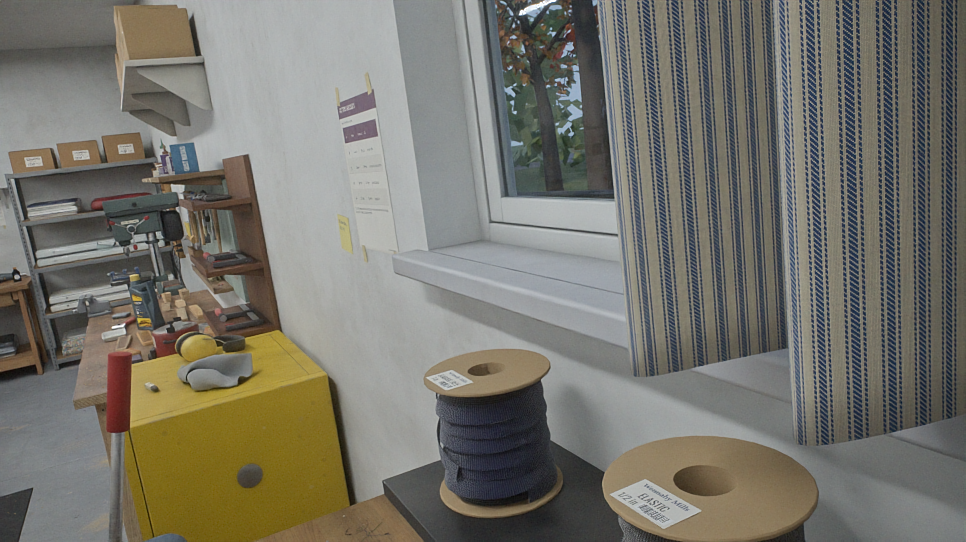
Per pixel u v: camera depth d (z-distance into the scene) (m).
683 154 0.369
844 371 0.283
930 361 0.290
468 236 1.086
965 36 0.269
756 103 0.373
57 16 5.513
